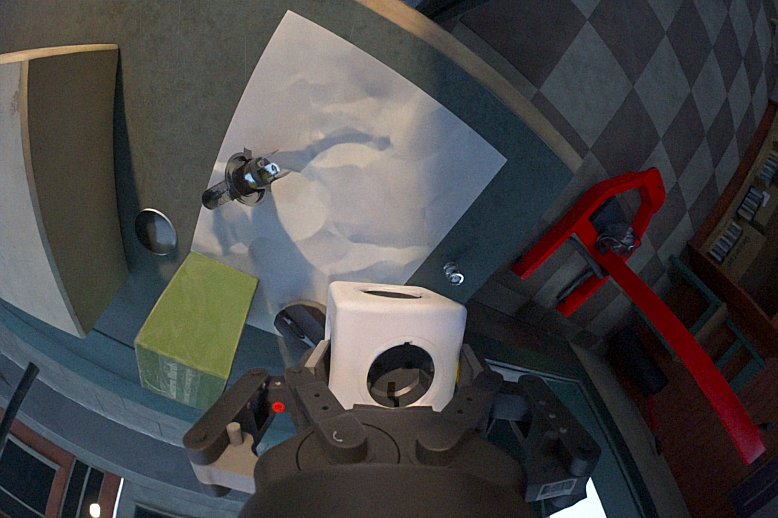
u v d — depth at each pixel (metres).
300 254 0.262
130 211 0.208
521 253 1.014
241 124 0.187
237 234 0.241
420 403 0.149
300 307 0.278
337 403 0.093
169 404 0.420
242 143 0.196
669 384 1.219
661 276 1.273
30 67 0.054
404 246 0.270
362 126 0.202
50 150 0.097
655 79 0.626
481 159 0.227
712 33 0.456
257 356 0.345
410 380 0.165
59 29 0.089
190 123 0.178
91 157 0.143
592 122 0.731
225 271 0.250
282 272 0.271
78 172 0.133
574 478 0.063
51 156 0.100
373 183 0.230
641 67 0.608
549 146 0.225
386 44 0.168
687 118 0.707
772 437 0.423
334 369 0.139
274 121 0.190
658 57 0.575
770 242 0.764
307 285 0.284
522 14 0.541
